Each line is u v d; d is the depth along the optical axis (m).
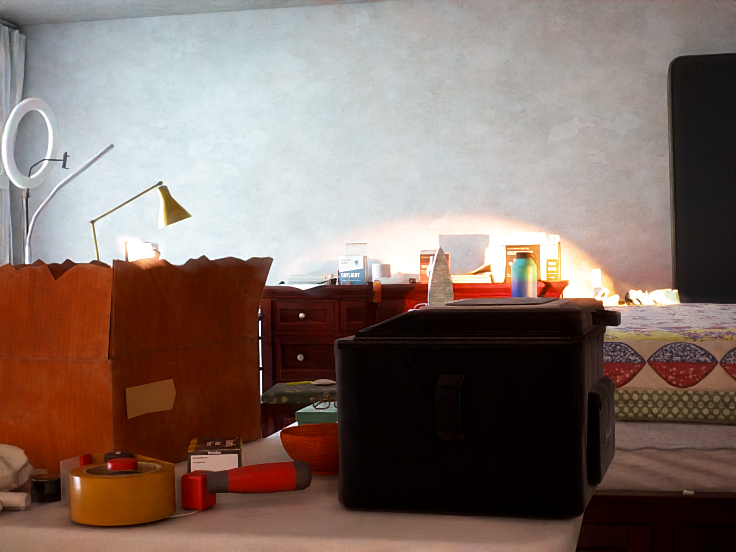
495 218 6.232
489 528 1.133
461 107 6.259
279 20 6.458
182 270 1.542
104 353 1.416
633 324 3.310
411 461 1.199
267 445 1.675
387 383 1.204
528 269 5.223
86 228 6.716
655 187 6.059
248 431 1.704
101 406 1.416
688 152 5.757
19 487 1.394
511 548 1.064
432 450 1.192
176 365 1.534
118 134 6.665
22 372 1.466
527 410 1.164
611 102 6.097
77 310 1.441
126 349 1.438
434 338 1.184
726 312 3.847
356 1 6.328
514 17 6.193
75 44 6.709
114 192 6.676
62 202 6.743
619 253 6.103
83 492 1.170
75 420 1.428
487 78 6.228
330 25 6.399
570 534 1.127
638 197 6.078
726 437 2.741
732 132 5.727
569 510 1.155
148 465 1.246
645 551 2.702
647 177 6.067
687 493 2.686
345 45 6.384
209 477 1.243
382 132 6.350
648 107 6.059
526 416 1.165
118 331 1.421
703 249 5.676
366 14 6.357
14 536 1.177
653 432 2.776
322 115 6.417
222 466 1.351
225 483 1.247
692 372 2.737
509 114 6.207
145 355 1.474
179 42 6.580
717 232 5.674
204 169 6.563
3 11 6.392
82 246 6.723
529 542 1.073
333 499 1.286
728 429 2.738
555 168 6.163
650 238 6.069
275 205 6.481
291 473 1.267
